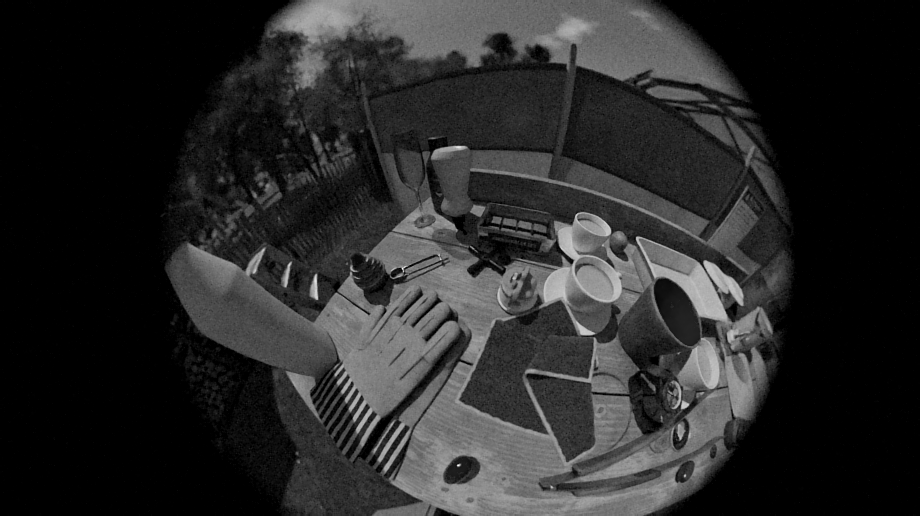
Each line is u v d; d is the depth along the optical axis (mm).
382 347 169
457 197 284
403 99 456
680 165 250
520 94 367
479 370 173
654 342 111
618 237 277
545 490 59
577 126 387
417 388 152
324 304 885
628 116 265
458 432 124
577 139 419
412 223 386
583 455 84
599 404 126
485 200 443
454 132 525
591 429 102
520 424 126
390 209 2178
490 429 126
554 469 83
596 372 154
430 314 202
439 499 63
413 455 100
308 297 773
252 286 76
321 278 1092
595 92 268
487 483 80
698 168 206
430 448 109
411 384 145
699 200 263
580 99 313
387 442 102
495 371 171
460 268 284
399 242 338
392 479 73
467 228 362
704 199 246
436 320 197
